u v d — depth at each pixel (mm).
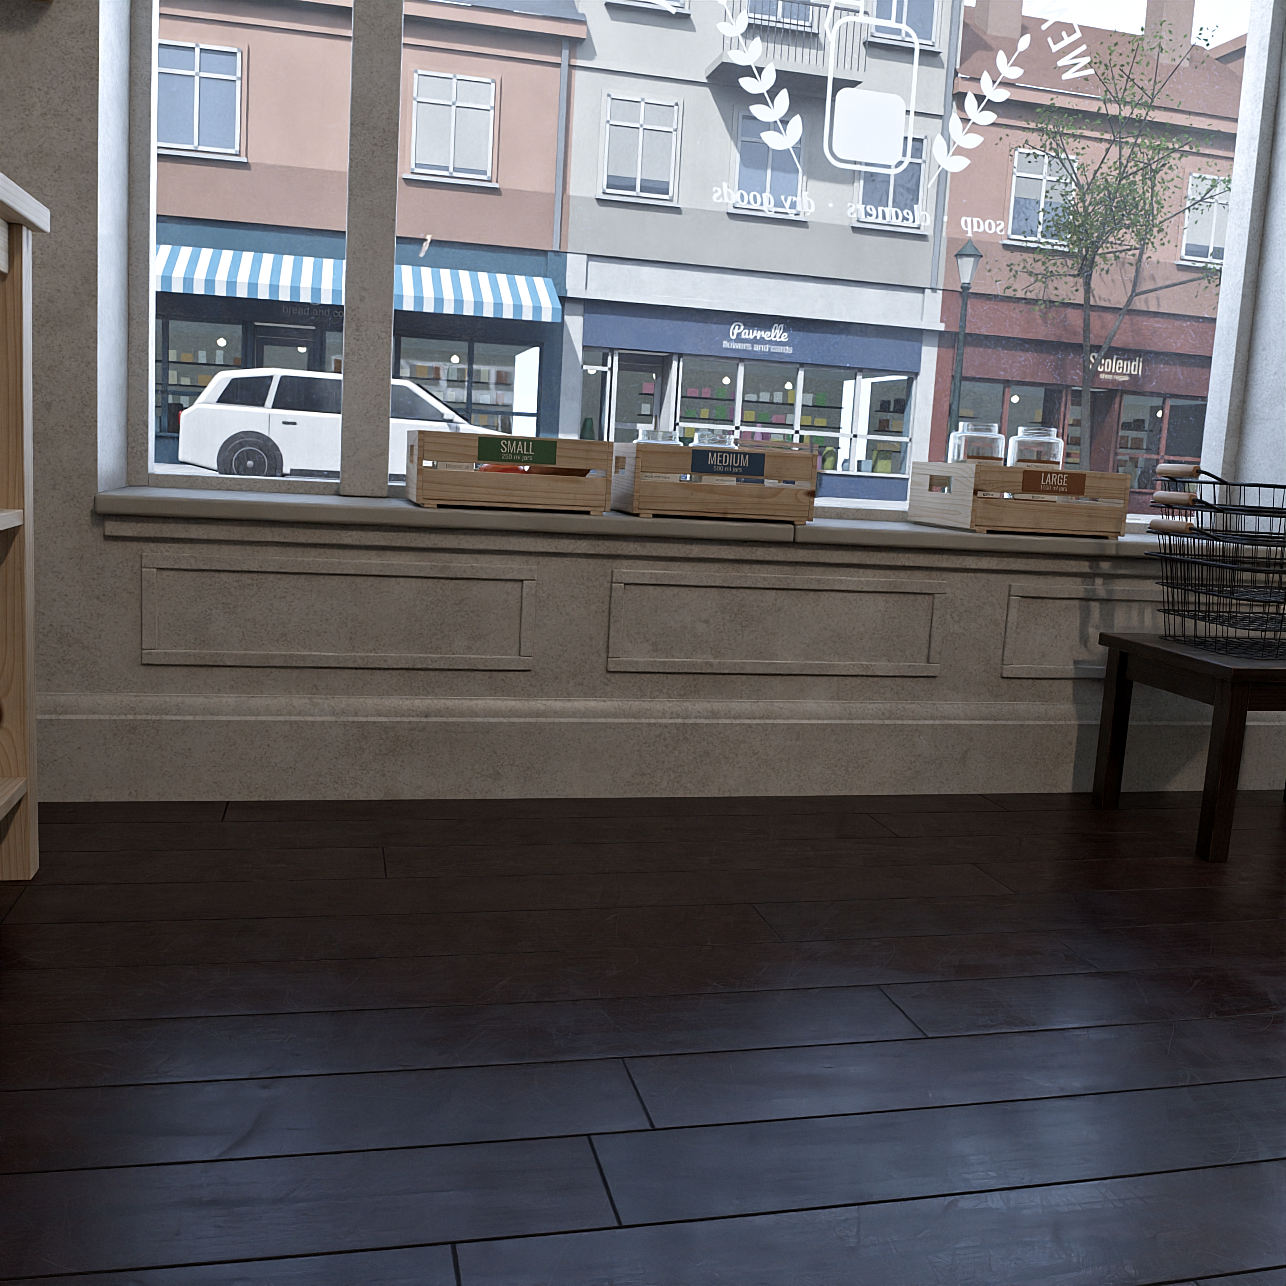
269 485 2105
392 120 2024
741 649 2070
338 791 1930
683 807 2004
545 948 1405
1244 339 2505
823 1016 1272
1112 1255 899
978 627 2167
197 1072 1084
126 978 1260
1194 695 1922
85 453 1786
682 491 1983
